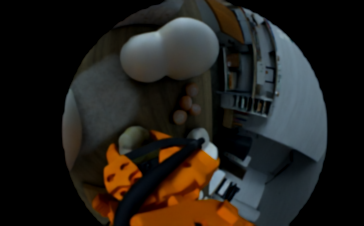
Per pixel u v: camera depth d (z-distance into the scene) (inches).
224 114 90.32
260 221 55.43
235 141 80.23
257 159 186.49
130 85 2.75
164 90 4.18
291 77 25.35
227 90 67.64
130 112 3.23
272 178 134.98
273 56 27.60
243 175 208.47
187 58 2.07
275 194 80.98
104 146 2.49
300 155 59.31
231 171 230.41
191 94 4.99
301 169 42.69
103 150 2.46
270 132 66.23
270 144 140.73
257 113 61.23
